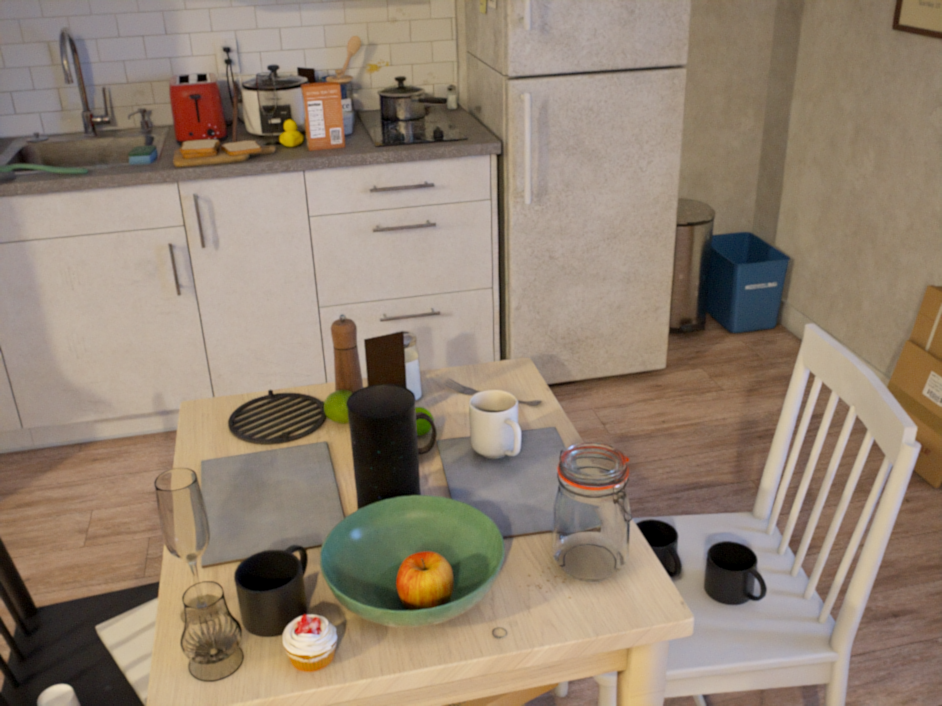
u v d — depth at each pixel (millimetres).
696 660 1540
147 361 2960
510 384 1822
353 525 1337
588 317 3200
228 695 1129
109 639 1598
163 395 3021
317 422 1697
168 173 2694
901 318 3042
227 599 1285
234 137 2907
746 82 3648
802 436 1742
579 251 3086
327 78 3066
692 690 1564
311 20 3192
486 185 2959
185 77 3050
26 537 2637
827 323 3468
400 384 1686
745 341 3640
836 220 3332
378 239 2957
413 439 1375
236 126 2928
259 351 3030
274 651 1193
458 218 2986
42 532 2657
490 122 3081
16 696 1509
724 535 1834
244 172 2741
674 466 2871
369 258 2977
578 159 2948
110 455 3018
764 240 3847
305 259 2932
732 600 1650
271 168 2753
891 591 2337
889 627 2225
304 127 3029
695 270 3611
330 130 2839
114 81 3136
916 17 2785
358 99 3339
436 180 2916
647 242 3127
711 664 1531
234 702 1119
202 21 3117
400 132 2894
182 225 2812
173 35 3116
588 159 2955
